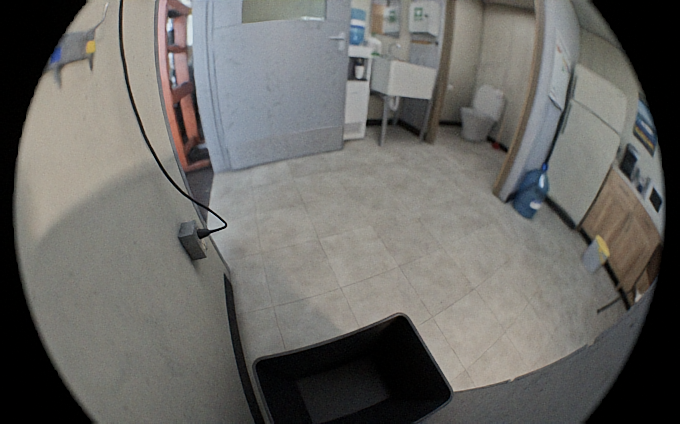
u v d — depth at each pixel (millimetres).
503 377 481
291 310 792
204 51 917
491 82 2211
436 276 934
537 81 788
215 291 613
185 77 1466
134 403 68
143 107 280
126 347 124
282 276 914
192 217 579
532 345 550
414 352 404
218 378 346
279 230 1128
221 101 1191
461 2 1488
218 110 1257
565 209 1234
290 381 511
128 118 227
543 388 100
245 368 558
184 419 136
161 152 392
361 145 2003
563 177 1209
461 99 2659
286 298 832
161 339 220
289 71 1265
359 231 1152
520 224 1237
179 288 369
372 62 1681
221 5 717
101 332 89
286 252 1020
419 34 1661
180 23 1023
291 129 1575
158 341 208
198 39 841
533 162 1282
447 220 1245
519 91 1822
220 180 1477
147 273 258
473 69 2333
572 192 1122
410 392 421
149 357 162
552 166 1322
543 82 750
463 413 218
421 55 1800
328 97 1520
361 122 1990
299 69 1283
